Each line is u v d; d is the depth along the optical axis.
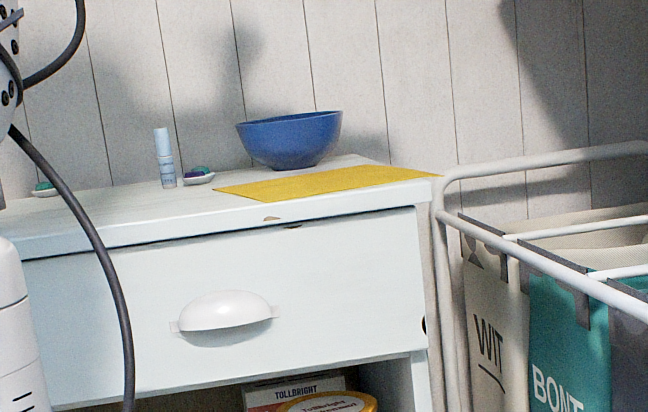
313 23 1.327
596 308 0.940
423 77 1.364
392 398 1.175
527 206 1.432
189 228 0.940
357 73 1.351
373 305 0.994
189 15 1.305
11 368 0.482
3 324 0.477
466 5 1.346
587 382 0.962
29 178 1.334
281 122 1.166
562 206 1.437
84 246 0.932
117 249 0.949
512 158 1.340
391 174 1.035
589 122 1.409
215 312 0.954
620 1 1.370
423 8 1.340
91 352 0.971
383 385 1.223
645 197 1.449
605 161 1.427
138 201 1.097
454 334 1.393
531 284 1.066
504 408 1.244
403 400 1.109
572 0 1.362
